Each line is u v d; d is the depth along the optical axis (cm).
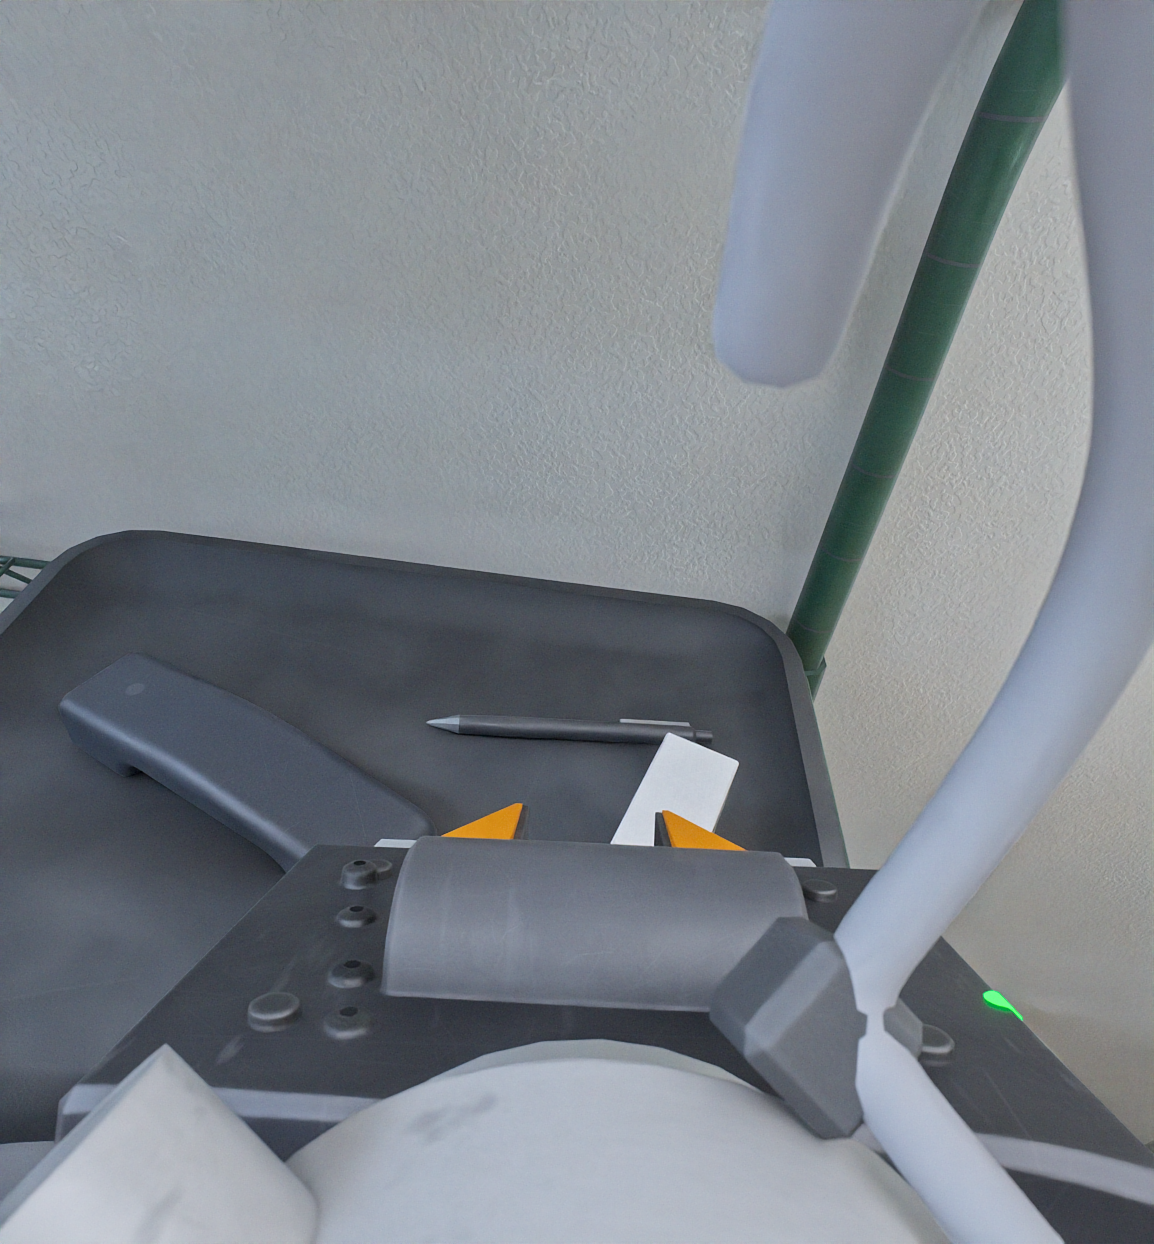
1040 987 76.5
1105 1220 8.0
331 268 39.1
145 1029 9.5
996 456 42.7
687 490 45.4
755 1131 5.9
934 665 52.1
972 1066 9.3
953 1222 5.4
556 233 37.4
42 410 45.2
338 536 49.3
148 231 38.6
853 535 42.4
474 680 41.9
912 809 61.3
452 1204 5.1
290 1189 5.4
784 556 47.7
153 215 38.1
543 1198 5.0
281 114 35.0
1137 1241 8.0
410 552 49.6
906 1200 6.1
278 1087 8.5
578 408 42.8
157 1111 5.0
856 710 55.2
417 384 42.6
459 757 37.9
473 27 32.5
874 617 50.1
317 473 46.5
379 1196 5.3
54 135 36.4
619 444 43.9
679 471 44.7
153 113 35.4
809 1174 5.6
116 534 45.0
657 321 39.6
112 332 42.0
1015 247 36.2
